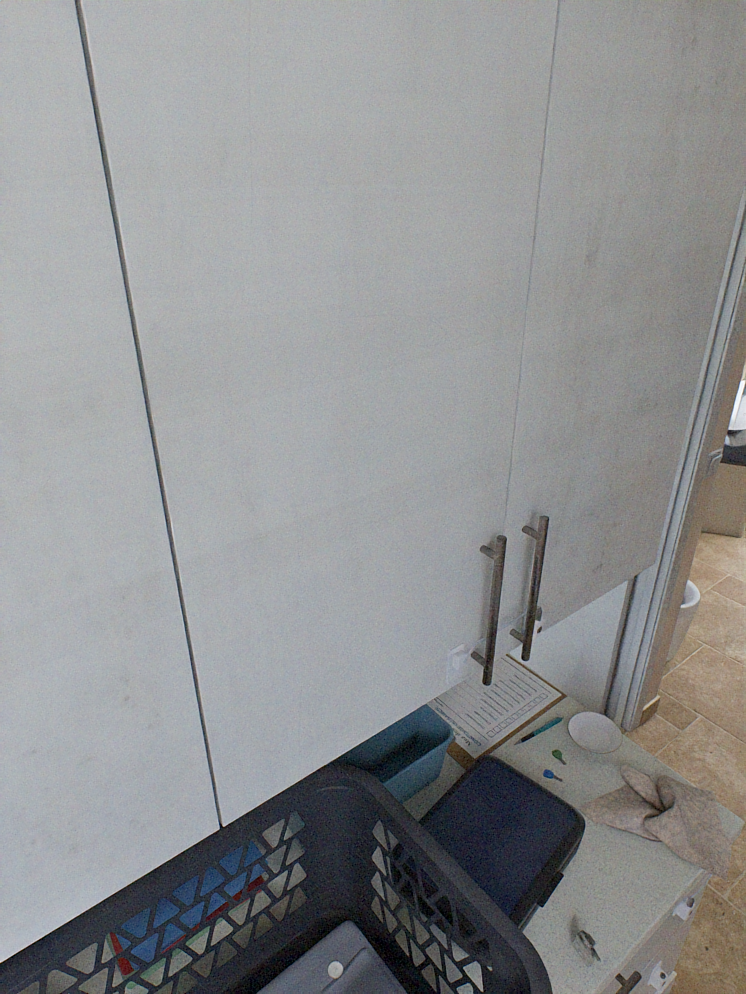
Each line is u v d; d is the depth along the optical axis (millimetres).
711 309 976
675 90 741
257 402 560
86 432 481
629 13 655
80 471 489
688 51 730
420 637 834
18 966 748
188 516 560
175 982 902
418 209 587
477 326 688
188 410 524
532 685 1506
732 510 3692
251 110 468
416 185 576
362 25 494
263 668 683
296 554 652
